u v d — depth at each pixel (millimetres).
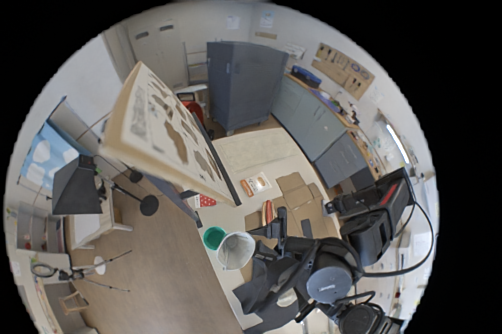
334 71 449
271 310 415
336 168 1105
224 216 502
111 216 927
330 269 104
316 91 803
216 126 1602
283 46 660
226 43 386
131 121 61
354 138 699
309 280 123
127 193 917
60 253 932
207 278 1177
